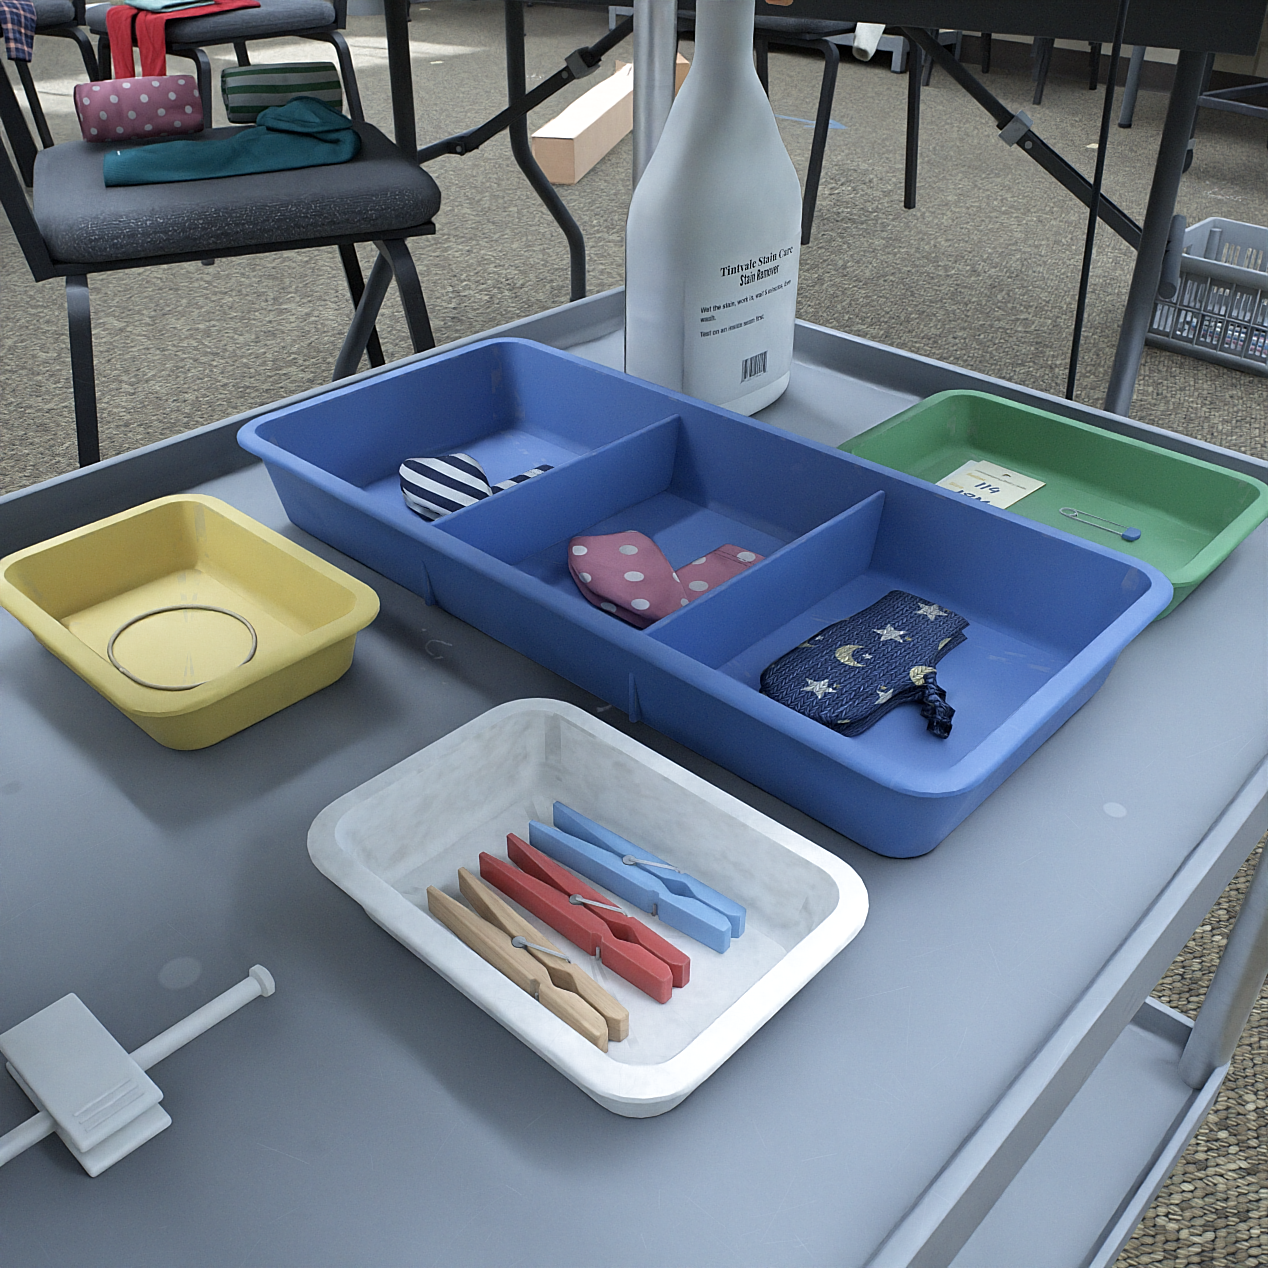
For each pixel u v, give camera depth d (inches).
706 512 22.40
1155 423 75.28
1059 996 13.49
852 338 27.93
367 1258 10.92
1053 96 166.98
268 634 18.96
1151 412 76.68
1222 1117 34.76
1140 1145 27.36
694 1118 12.18
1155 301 84.58
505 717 15.61
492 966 13.52
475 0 246.67
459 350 24.50
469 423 24.86
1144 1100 28.35
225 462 24.00
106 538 19.66
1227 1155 33.74
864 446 22.56
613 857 14.48
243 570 19.91
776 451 21.39
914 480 19.95
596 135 127.57
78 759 16.66
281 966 13.72
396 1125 12.07
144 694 15.92
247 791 16.17
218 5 93.88
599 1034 12.38
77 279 46.13
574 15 228.63
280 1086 12.41
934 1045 12.94
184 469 23.43
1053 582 18.61
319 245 49.31
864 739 16.98
